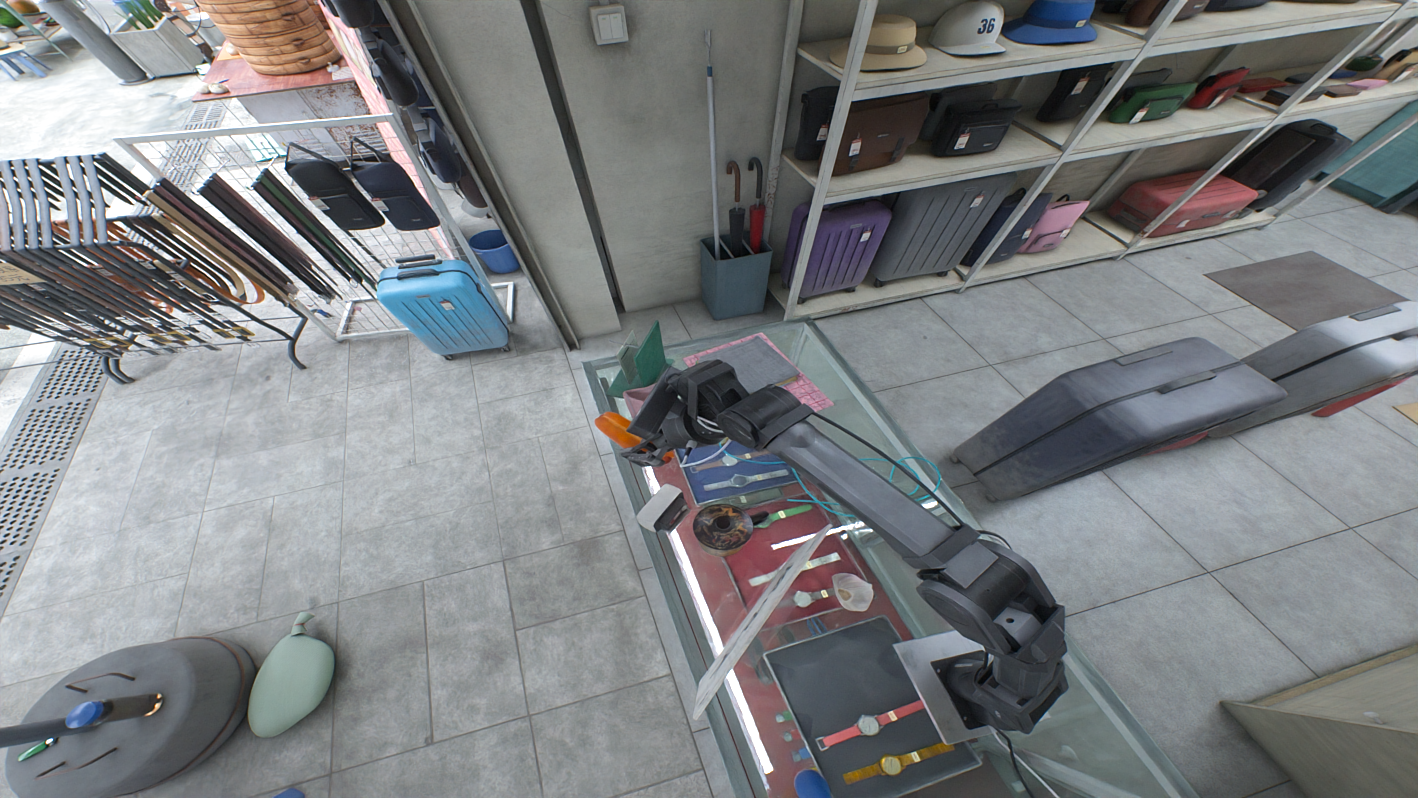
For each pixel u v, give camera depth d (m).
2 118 4.230
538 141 1.426
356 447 2.026
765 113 1.667
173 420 2.144
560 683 1.479
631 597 1.625
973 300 2.441
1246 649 1.474
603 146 1.625
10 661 1.567
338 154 3.237
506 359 2.301
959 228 2.060
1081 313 2.361
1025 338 2.274
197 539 1.801
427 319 1.989
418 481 1.918
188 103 4.297
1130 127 1.820
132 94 4.468
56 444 2.086
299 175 1.586
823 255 2.003
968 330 2.317
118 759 1.240
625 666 1.501
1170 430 1.141
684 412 0.584
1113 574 1.619
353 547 1.762
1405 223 2.703
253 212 1.681
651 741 1.383
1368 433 1.909
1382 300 2.343
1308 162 2.317
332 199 1.660
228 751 1.402
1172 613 1.541
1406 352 1.372
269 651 1.560
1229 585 1.586
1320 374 1.481
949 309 2.408
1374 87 1.940
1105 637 1.506
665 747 1.374
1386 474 1.803
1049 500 1.784
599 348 2.324
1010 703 0.508
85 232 1.589
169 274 1.851
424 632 1.580
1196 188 2.157
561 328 2.210
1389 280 2.431
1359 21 1.528
